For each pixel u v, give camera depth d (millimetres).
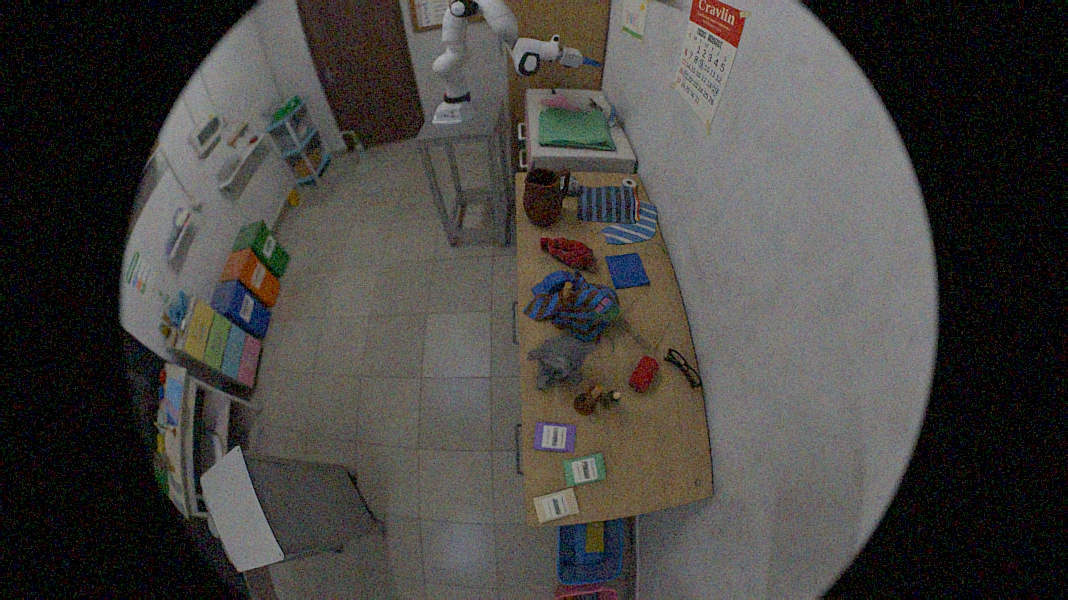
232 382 1603
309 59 1608
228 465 614
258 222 1687
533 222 1031
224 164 1372
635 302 907
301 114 2135
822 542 219
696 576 610
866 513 144
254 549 479
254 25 860
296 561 1065
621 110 1276
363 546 1209
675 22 581
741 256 604
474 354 1742
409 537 1266
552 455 721
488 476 1442
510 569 1203
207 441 1045
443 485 1414
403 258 2052
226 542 445
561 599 1093
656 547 963
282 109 1693
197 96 708
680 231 908
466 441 1525
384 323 1832
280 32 1160
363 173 2533
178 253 1034
